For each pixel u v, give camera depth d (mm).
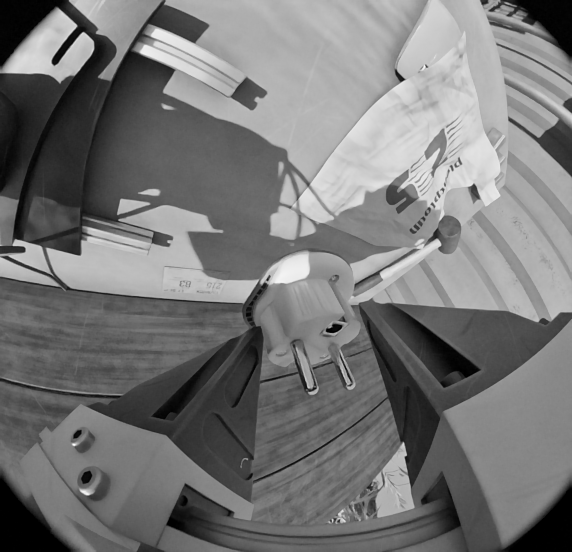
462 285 519
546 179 251
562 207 216
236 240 240
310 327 63
